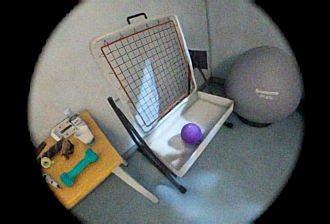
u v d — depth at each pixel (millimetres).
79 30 695
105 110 1013
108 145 554
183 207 885
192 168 1104
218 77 1978
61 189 422
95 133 643
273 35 1105
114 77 975
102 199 1058
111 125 1097
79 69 781
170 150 991
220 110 1184
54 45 624
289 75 758
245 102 988
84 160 466
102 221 901
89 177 446
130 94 1129
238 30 1351
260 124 1218
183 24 1278
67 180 407
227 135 1266
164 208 909
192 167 1111
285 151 960
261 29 1163
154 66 1210
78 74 787
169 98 1523
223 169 1025
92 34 759
